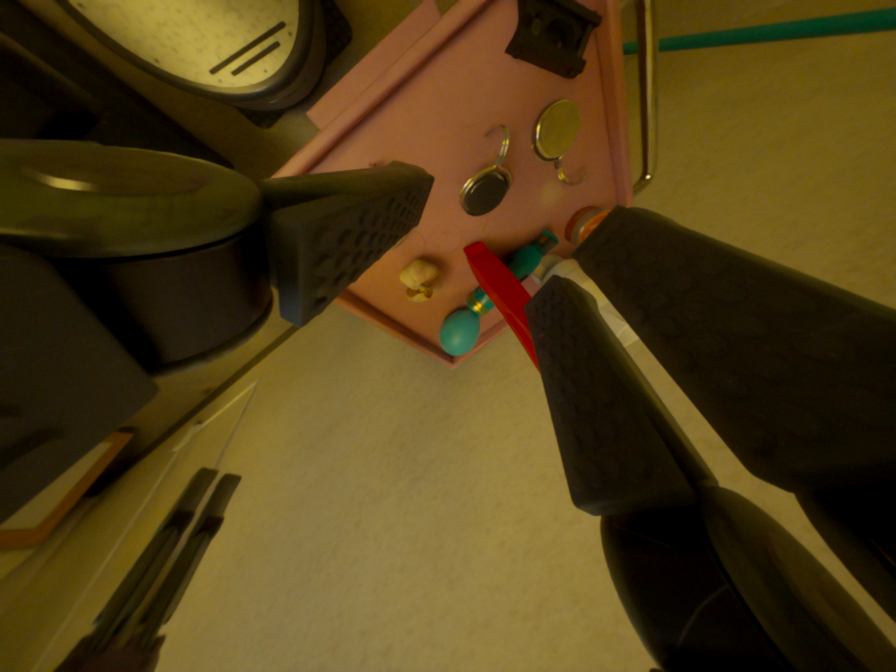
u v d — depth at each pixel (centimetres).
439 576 24.8
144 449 129.6
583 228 28.0
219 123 71.9
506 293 19.5
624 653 16.5
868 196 24.6
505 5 16.8
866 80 32.5
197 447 87.7
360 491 36.7
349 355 66.3
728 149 38.1
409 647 22.8
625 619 17.3
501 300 19.4
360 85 18.5
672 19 71.4
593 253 5.1
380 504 33.5
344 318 86.0
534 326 6.1
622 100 21.8
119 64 60.3
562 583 20.0
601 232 5.2
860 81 32.8
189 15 44.4
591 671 16.8
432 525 28.2
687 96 53.3
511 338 38.8
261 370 102.4
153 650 12.7
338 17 67.6
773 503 16.9
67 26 55.1
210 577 43.1
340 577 30.4
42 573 96.9
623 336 24.1
